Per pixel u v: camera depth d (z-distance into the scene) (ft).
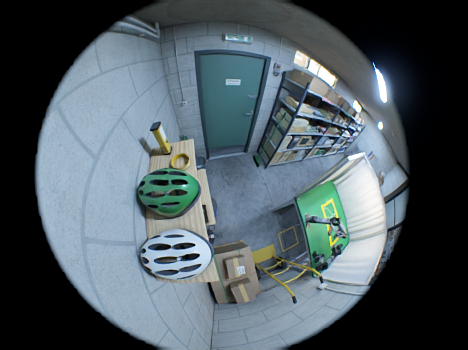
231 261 2.894
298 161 8.032
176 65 2.328
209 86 3.598
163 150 1.680
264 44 1.818
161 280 0.805
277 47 1.840
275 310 1.111
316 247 2.691
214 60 2.566
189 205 1.216
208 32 1.336
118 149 0.900
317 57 1.581
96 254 0.260
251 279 2.703
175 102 3.741
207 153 7.295
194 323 0.569
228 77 3.349
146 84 1.405
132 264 0.612
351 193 2.868
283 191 6.683
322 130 5.127
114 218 0.669
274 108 4.788
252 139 7.018
